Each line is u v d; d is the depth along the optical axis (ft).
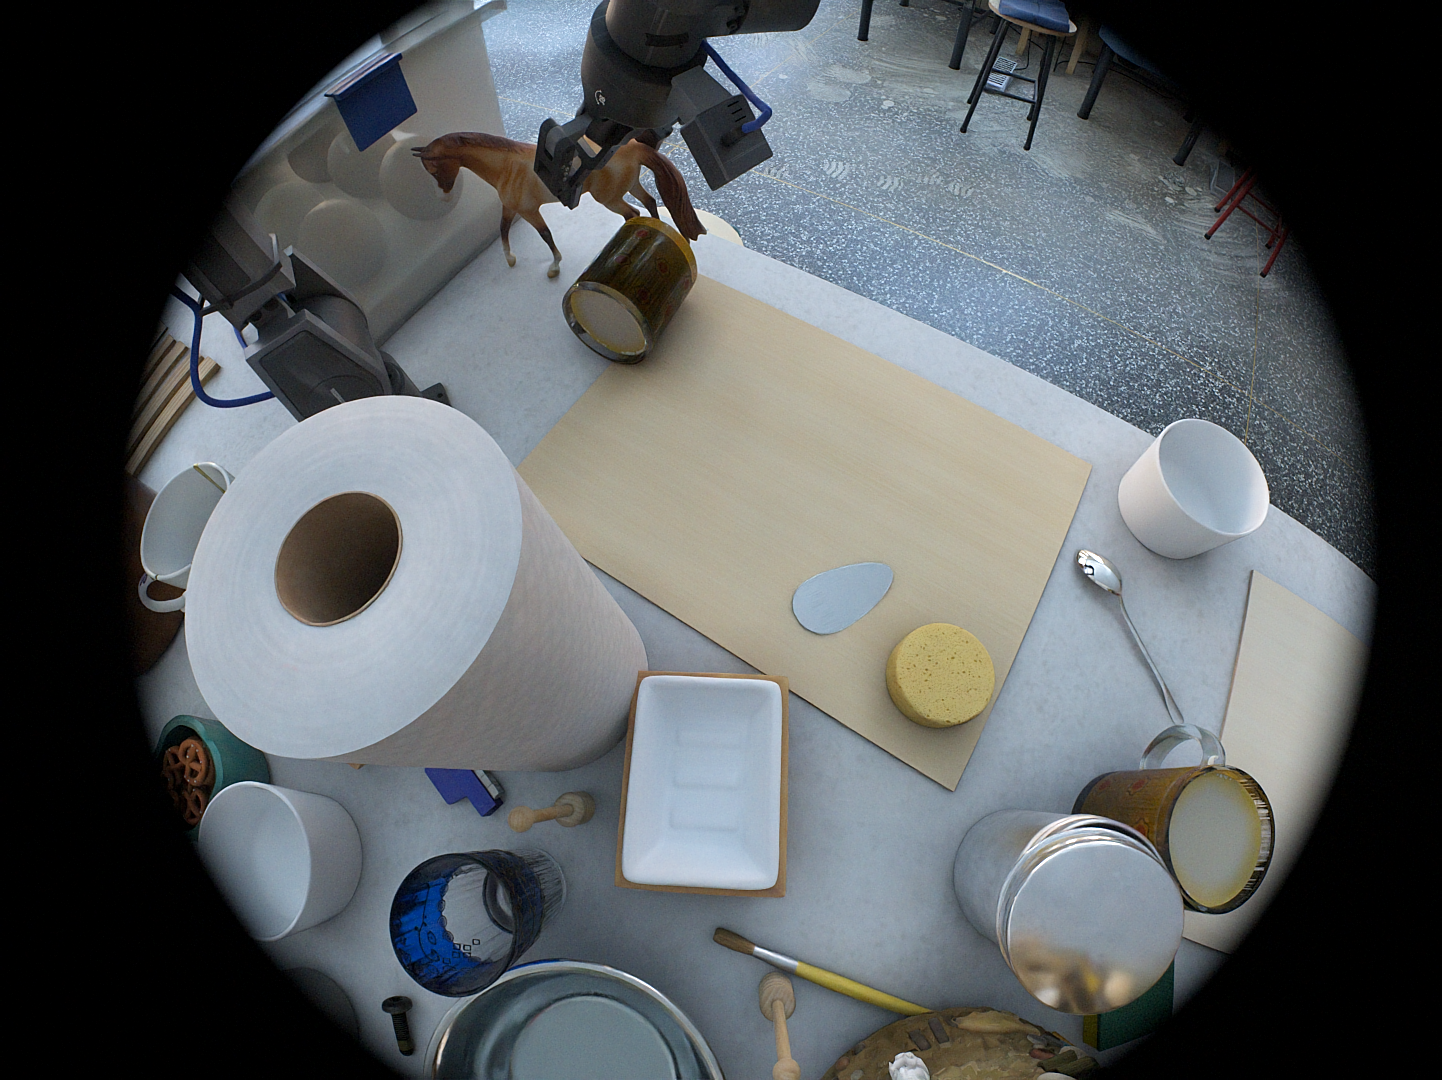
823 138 6.142
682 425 1.476
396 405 0.604
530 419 1.499
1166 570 1.333
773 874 0.941
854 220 5.540
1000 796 1.134
